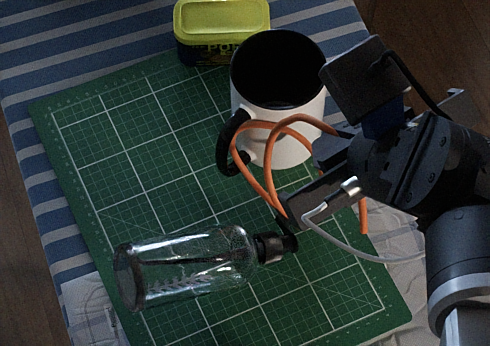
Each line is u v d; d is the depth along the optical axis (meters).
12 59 1.155
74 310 1.027
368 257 0.735
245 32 1.104
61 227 1.067
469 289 0.574
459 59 2.226
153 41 1.165
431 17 2.273
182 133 1.109
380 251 1.053
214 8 1.118
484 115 2.166
